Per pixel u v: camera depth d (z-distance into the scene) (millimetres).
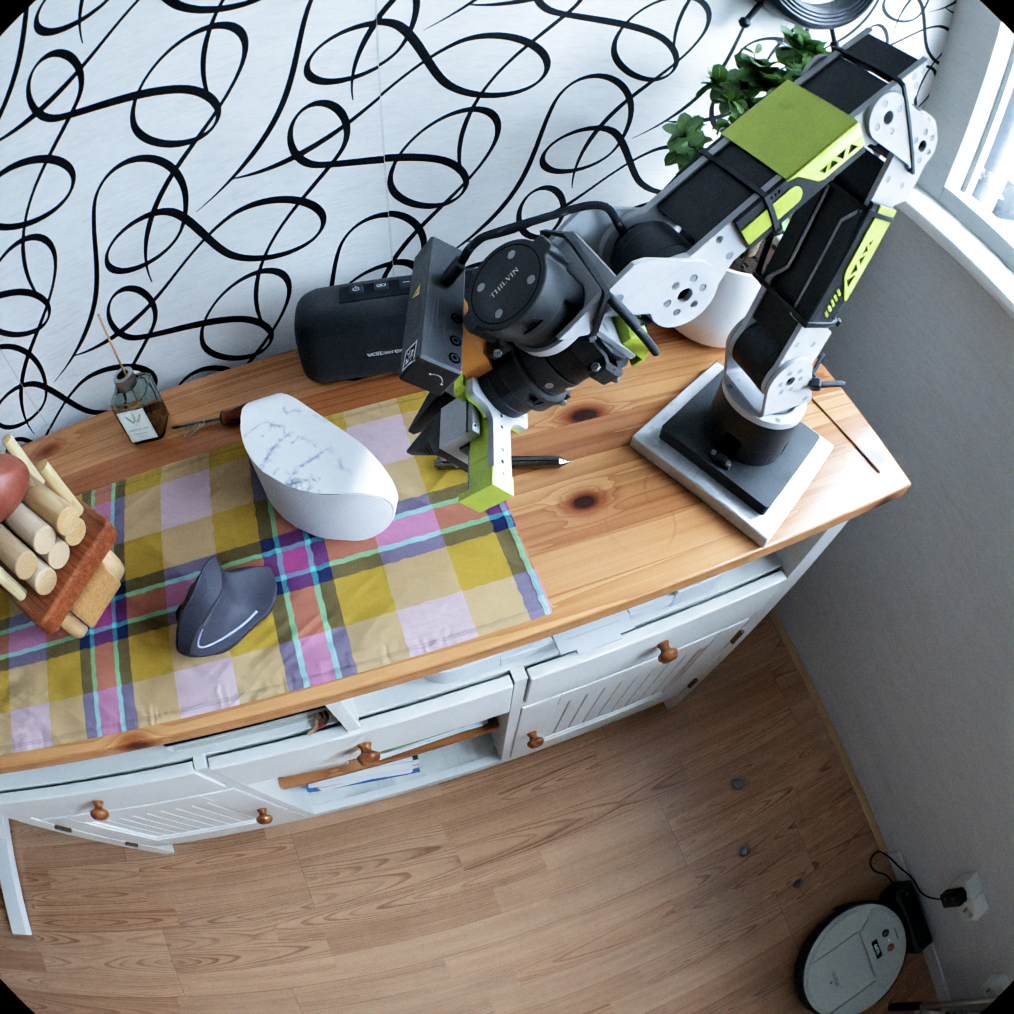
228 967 1022
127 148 454
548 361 411
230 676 503
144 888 1100
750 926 1135
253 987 1002
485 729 1034
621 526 609
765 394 527
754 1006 1006
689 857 1245
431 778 1187
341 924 1127
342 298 632
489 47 518
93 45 340
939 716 1022
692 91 626
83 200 472
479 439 441
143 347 663
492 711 815
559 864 1240
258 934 1086
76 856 1106
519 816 1303
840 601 1317
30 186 421
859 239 390
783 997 1011
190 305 649
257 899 1137
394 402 686
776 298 486
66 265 521
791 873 1206
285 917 1120
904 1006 883
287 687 503
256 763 684
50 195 444
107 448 640
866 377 1066
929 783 1057
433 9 461
